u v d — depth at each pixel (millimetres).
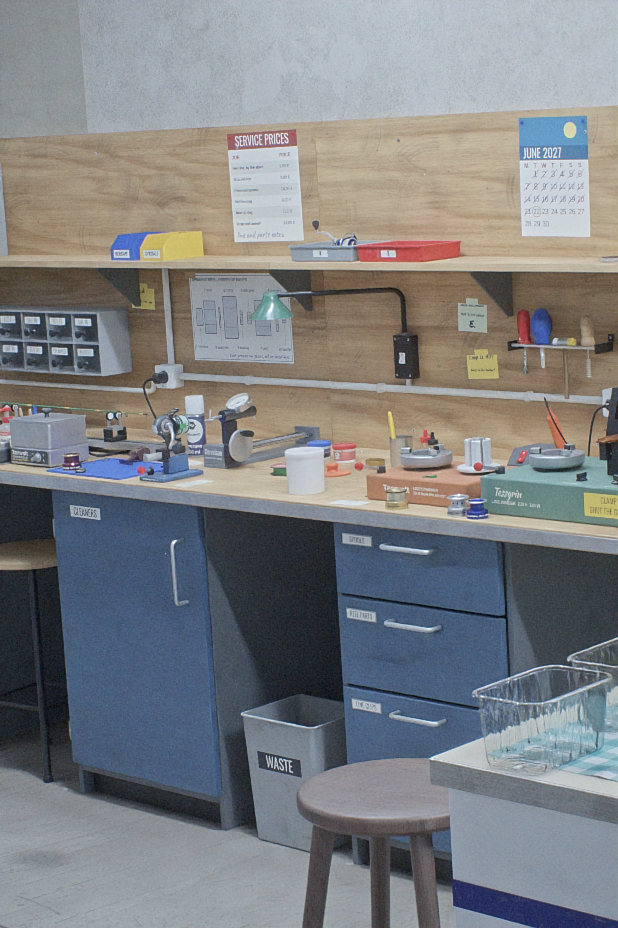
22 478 6008
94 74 6605
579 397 5497
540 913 3033
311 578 5908
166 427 5702
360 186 5915
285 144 6080
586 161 5393
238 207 6244
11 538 6702
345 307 6021
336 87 5946
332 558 5961
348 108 5928
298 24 6006
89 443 6283
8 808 6043
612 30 5306
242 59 6172
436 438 5868
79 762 6087
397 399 5942
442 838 5185
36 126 6826
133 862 5544
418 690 5164
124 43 6494
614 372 5434
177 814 5903
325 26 5939
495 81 5573
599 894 2959
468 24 5604
